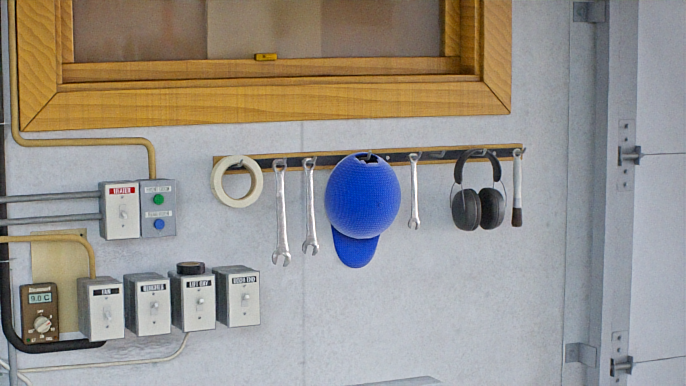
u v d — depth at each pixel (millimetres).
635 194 3146
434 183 2988
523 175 3077
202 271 2725
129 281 2691
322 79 2833
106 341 2732
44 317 2653
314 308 2928
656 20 3083
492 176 3044
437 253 3024
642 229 3173
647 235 3182
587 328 3229
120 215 2655
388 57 2956
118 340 2765
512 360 3158
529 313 3153
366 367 3005
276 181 2777
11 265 2649
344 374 2987
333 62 2905
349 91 2845
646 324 3230
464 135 2996
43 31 2568
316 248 2830
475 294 3084
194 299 2702
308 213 2814
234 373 2881
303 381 2950
